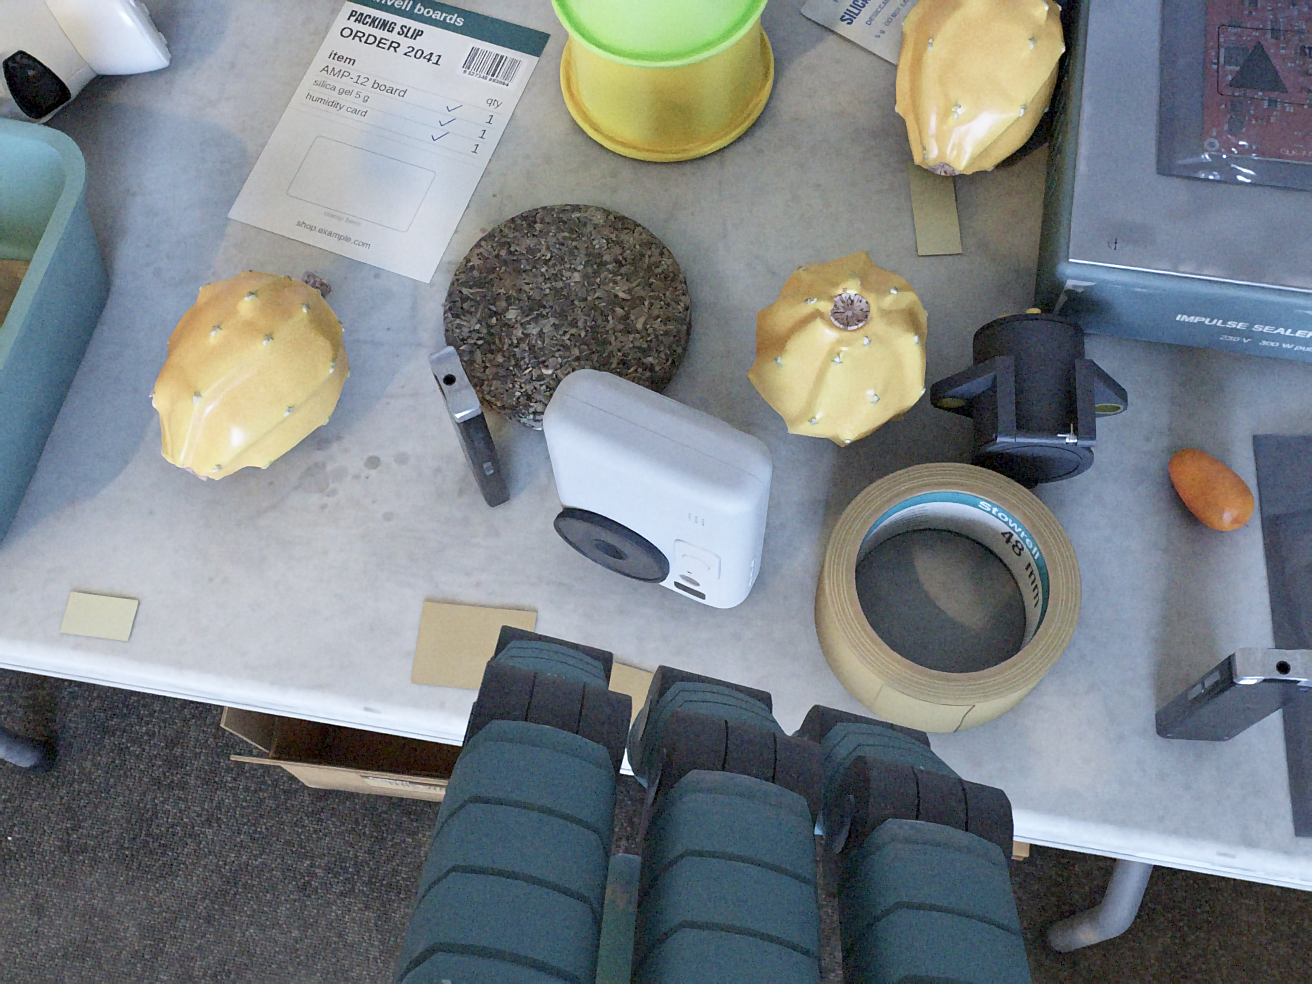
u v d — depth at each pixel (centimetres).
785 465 63.8
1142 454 63.3
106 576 63.3
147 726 136.7
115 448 65.5
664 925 23.5
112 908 130.8
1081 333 60.5
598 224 67.0
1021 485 57.9
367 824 132.6
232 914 130.2
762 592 61.8
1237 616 60.5
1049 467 60.0
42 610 62.8
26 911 131.0
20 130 61.6
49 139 61.4
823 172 69.1
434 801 133.0
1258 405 63.9
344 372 63.1
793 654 60.7
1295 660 49.6
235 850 132.2
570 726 26.6
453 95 71.5
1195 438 63.4
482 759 25.2
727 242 67.9
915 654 60.5
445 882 22.8
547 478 64.0
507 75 71.8
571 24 64.0
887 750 29.9
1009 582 61.5
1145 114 62.3
